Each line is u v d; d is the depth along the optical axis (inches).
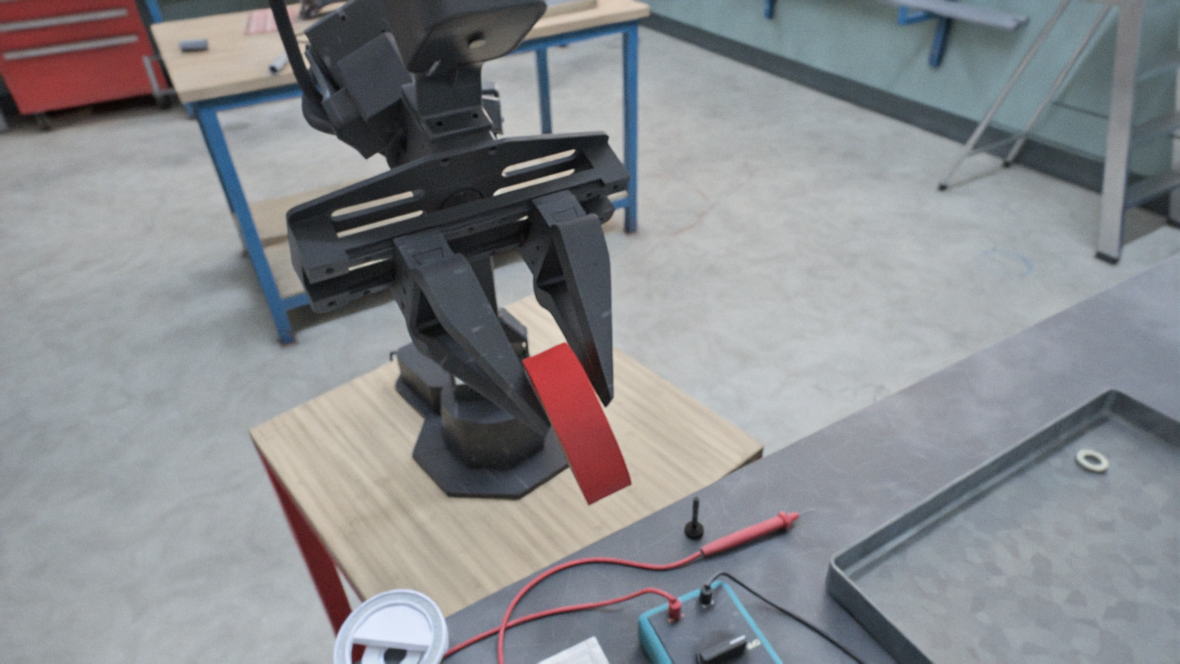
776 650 22.96
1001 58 123.09
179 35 89.90
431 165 11.74
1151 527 25.99
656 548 26.16
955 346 87.28
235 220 105.50
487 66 183.83
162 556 67.42
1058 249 103.74
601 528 32.49
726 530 26.67
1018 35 119.58
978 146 131.54
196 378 88.05
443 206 12.82
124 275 108.07
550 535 32.29
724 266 103.71
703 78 169.86
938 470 28.60
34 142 152.27
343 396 40.38
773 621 23.75
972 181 121.83
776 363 86.02
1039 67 118.33
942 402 31.66
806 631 23.43
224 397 85.02
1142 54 105.79
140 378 88.48
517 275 103.96
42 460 78.03
